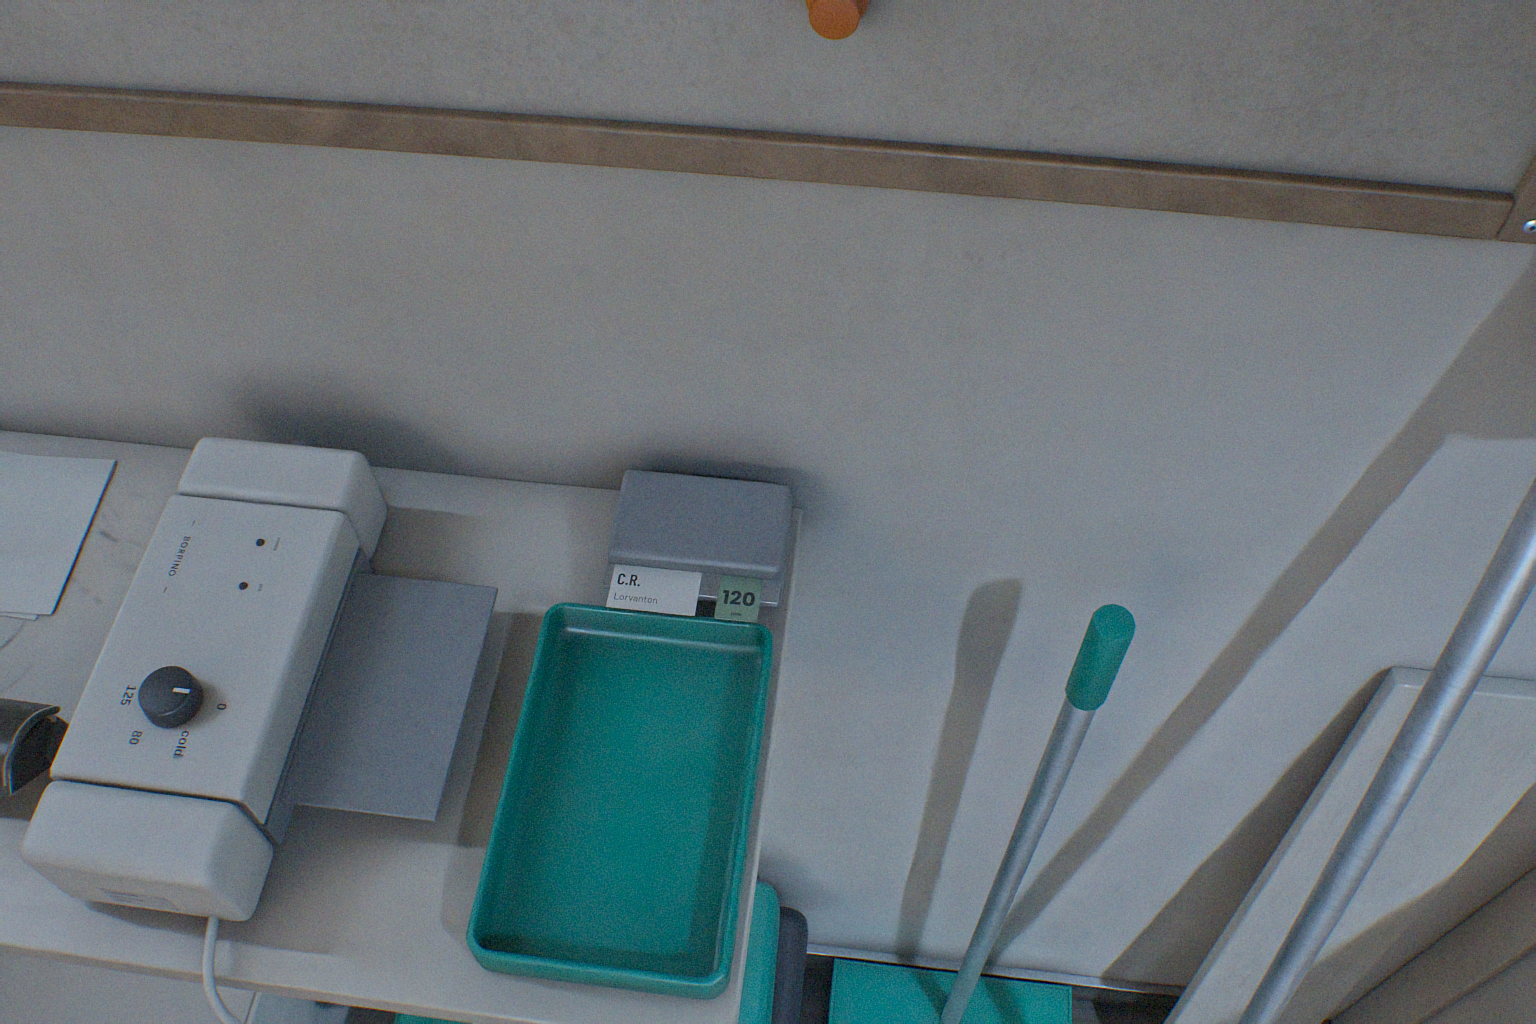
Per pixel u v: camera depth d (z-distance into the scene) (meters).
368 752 0.699
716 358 0.715
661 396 0.748
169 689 0.662
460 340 0.730
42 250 0.711
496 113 0.580
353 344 0.744
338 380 0.773
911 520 0.815
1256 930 1.161
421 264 0.684
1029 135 0.555
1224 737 0.994
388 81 0.574
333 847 0.701
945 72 0.535
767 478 0.799
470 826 0.706
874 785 1.146
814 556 0.862
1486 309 0.615
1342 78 0.512
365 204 0.654
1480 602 0.662
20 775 0.692
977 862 1.263
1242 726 0.977
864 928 1.466
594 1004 0.654
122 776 0.651
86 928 0.677
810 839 1.268
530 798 0.711
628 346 0.716
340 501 0.743
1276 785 1.050
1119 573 0.833
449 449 0.816
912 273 0.645
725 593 0.744
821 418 0.745
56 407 0.833
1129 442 0.728
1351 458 0.715
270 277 0.707
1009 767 1.083
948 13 0.512
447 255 0.676
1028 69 0.528
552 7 0.533
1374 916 1.116
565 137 0.580
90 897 0.667
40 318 0.761
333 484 0.748
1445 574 0.790
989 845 1.224
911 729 1.049
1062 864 1.241
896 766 1.109
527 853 0.694
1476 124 0.520
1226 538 0.789
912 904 1.382
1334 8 0.488
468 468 0.830
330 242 0.679
